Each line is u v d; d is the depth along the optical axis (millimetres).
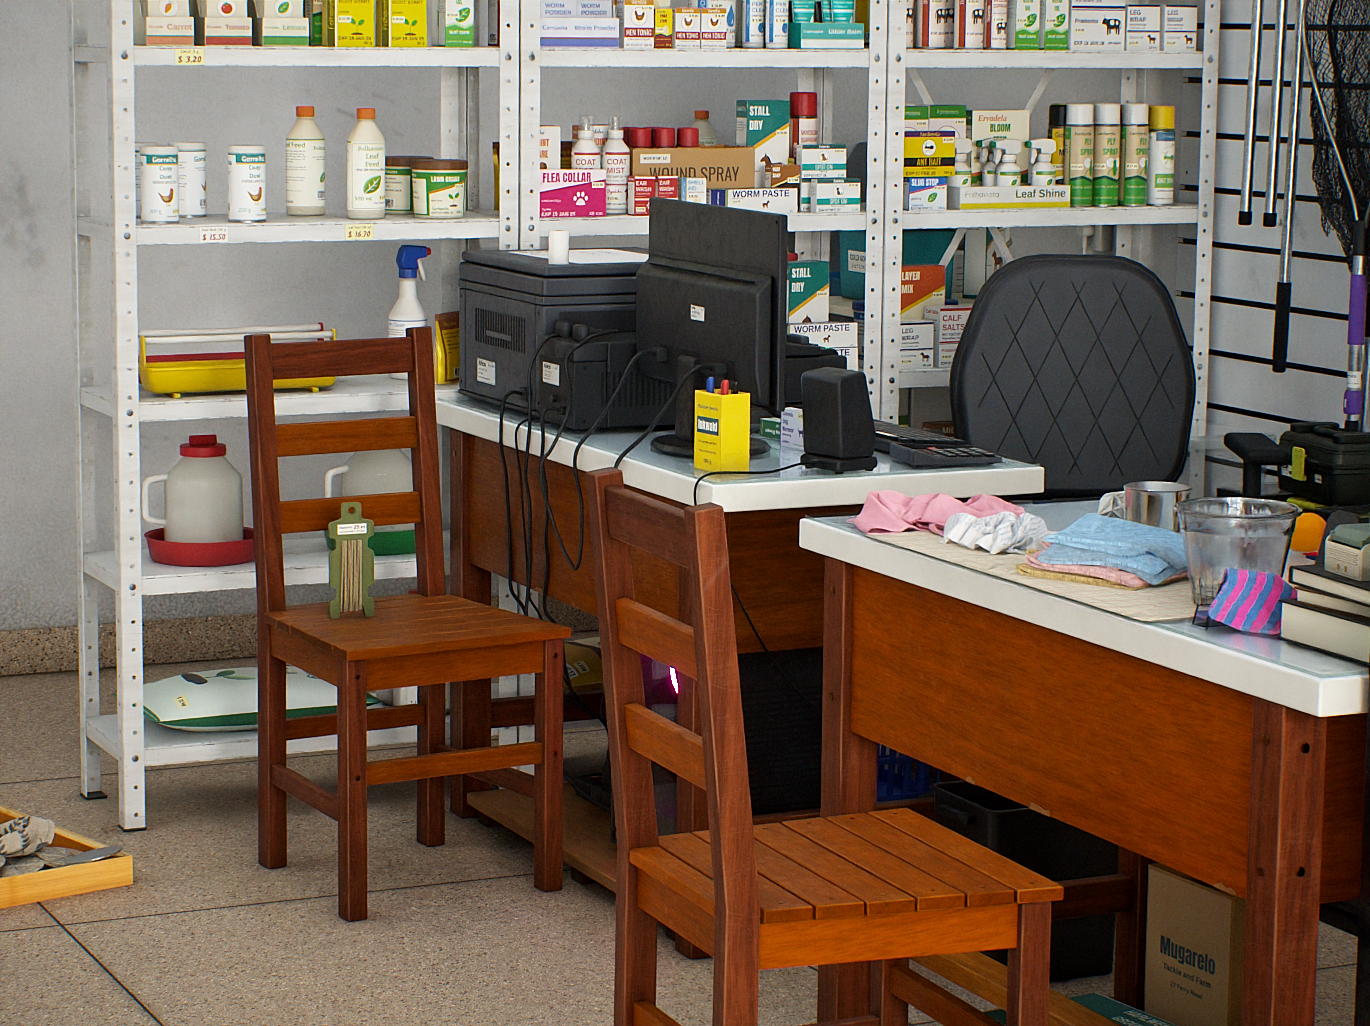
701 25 6146
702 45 6151
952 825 5025
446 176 5970
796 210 6279
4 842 5529
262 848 5630
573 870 5565
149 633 7354
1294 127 6291
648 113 7703
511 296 5731
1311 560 4303
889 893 3803
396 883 5538
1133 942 4816
